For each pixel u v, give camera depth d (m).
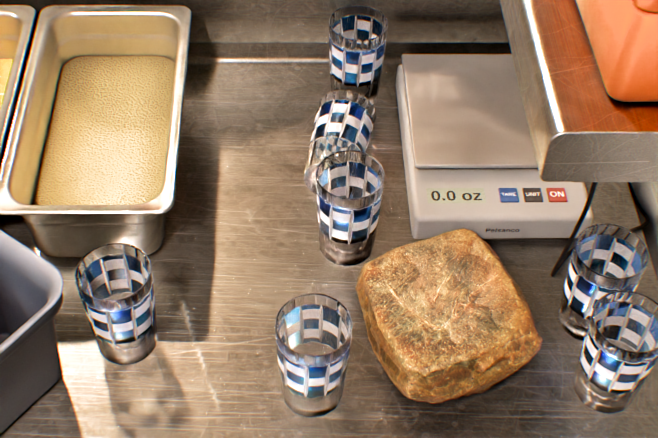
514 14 0.574
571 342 1.025
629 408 0.976
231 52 1.287
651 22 0.469
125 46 1.226
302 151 1.193
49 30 1.179
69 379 0.983
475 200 1.091
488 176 1.115
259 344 1.014
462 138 1.130
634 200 1.179
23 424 0.950
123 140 1.138
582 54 0.533
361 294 0.983
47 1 1.221
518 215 1.080
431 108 1.161
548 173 0.515
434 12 1.249
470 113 1.157
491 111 1.160
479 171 1.120
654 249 1.145
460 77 1.198
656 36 0.476
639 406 0.978
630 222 1.132
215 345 1.012
